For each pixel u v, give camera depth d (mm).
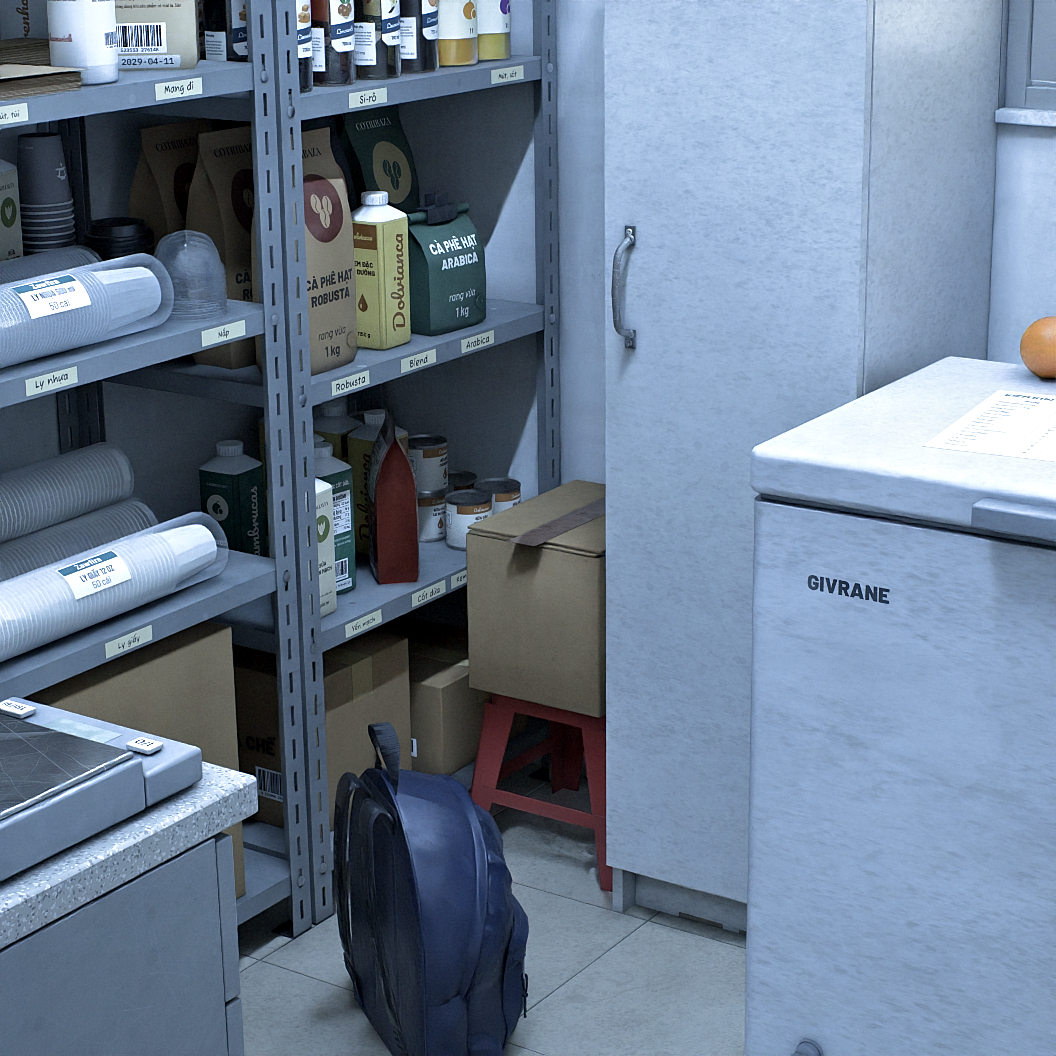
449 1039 2823
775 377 2967
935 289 3061
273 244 3020
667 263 3015
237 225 3182
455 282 3431
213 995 1641
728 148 2921
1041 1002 2582
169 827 1572
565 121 3547
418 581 3456
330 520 3280
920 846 2620
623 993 3131
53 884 1484
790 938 2755
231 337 2983
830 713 2643
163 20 2883
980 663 2518
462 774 3610
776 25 2840
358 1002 3095
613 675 3235
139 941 1564
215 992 1642
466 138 3660
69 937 1504
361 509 3562
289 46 2985
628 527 3157
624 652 3214
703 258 2983
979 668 2520
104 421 3319
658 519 3126
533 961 3223
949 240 3075
